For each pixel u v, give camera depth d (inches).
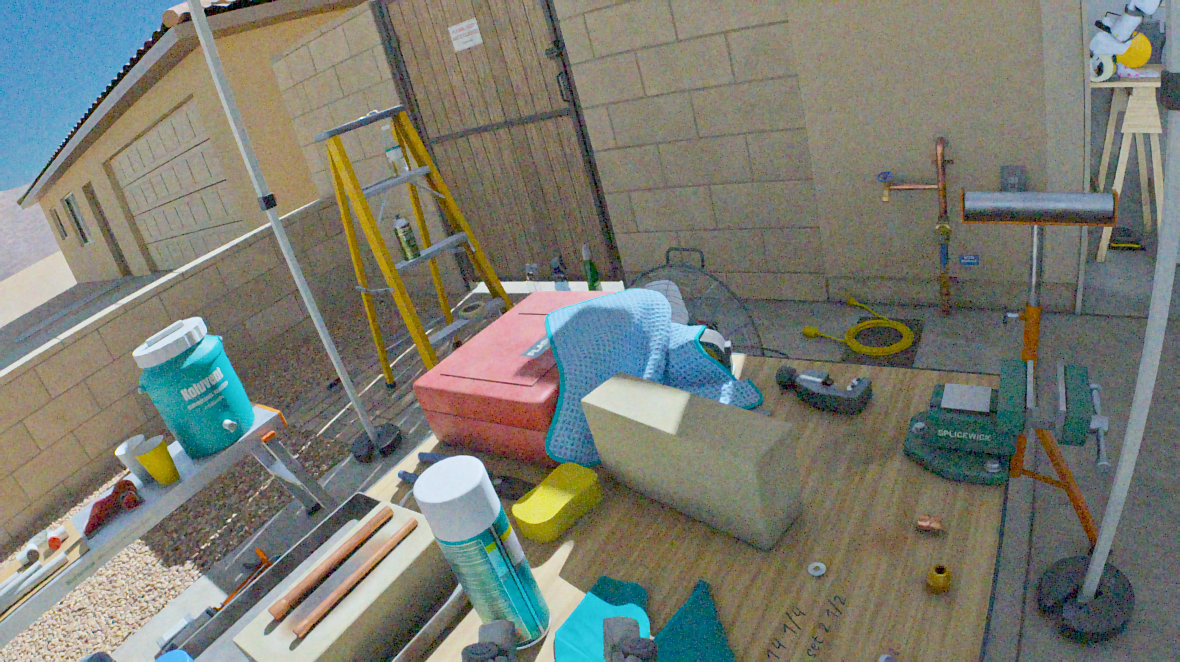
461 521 18.64
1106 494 51.75
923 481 23.70
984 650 16.63
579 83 105.21
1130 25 66.16
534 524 25.96
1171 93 24.36
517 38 108.57
